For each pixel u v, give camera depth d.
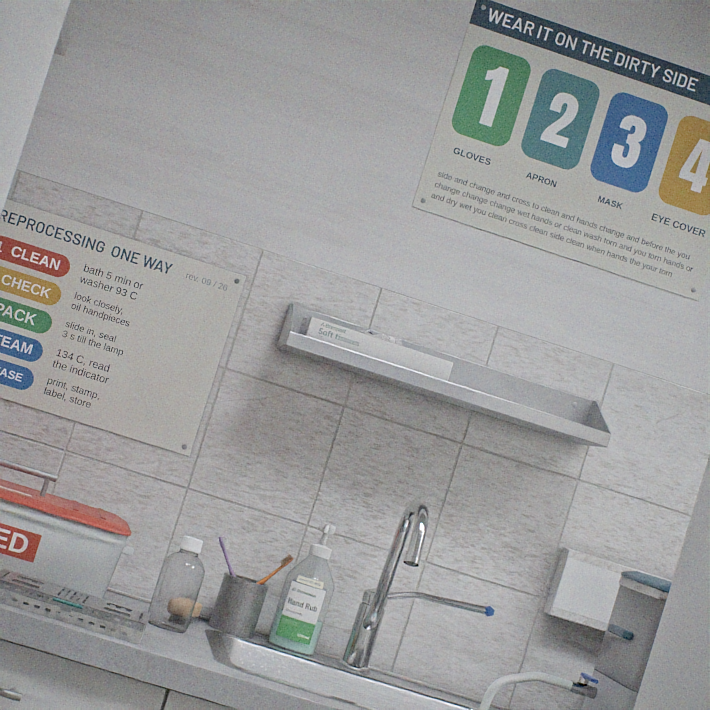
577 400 3.094
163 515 3.018
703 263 3.130
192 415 3.022
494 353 3.083
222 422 3.030
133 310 3.013
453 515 3.072
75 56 3.018
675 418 3.117
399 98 3.078
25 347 2.992
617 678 2.783
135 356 3.012
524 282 3.098
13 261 2.992
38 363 2.994
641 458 3.110
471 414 3.079
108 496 3.008
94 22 3.022
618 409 3.106
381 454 3.060
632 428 3.108
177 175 3.035
